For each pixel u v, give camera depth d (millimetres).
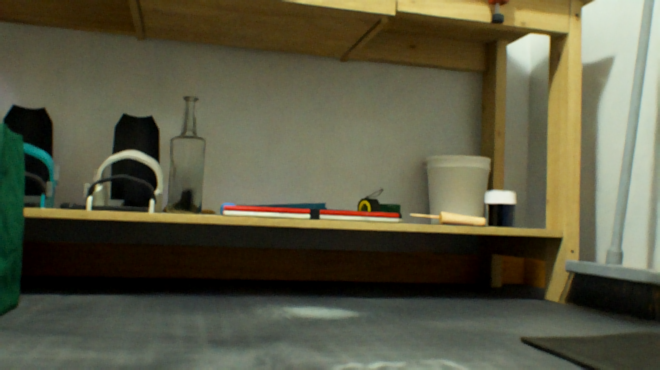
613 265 1306
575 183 1532
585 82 1757
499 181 1890
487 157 1930
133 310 1138
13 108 1462
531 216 1989
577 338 986
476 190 1752
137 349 815
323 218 1408
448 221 1604
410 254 1897
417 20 1769
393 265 1881
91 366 716
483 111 1972
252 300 1344
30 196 1655
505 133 2015
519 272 1985
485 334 1039
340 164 1872
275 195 1819
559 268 1535
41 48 1680
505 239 1796
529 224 1997
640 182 1524
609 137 1645
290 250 1806
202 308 1198
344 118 1883
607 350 900
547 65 1947
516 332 1071
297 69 1854
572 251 1518
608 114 1654
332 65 1881
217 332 958
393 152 1916
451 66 1926
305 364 771
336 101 1879
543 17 1532
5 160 1013
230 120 1797
